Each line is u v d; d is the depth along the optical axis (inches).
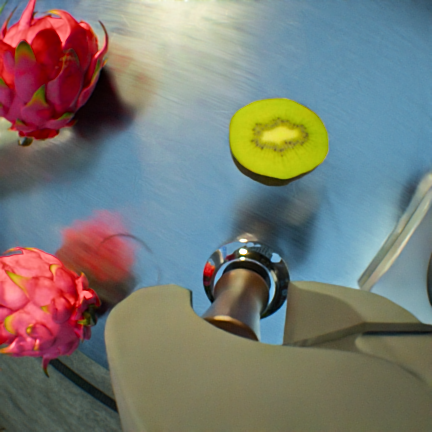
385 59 6.53
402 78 6.52
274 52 7.26
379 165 7.21
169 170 8.61
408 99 6.61
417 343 2.04
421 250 6.79
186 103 8.11
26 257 7.99
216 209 8.51
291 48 7.13
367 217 7.55
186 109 8.14
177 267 9.16
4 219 10.78
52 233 10.15
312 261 8.15
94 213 9.51
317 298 3.88
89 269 10.02
